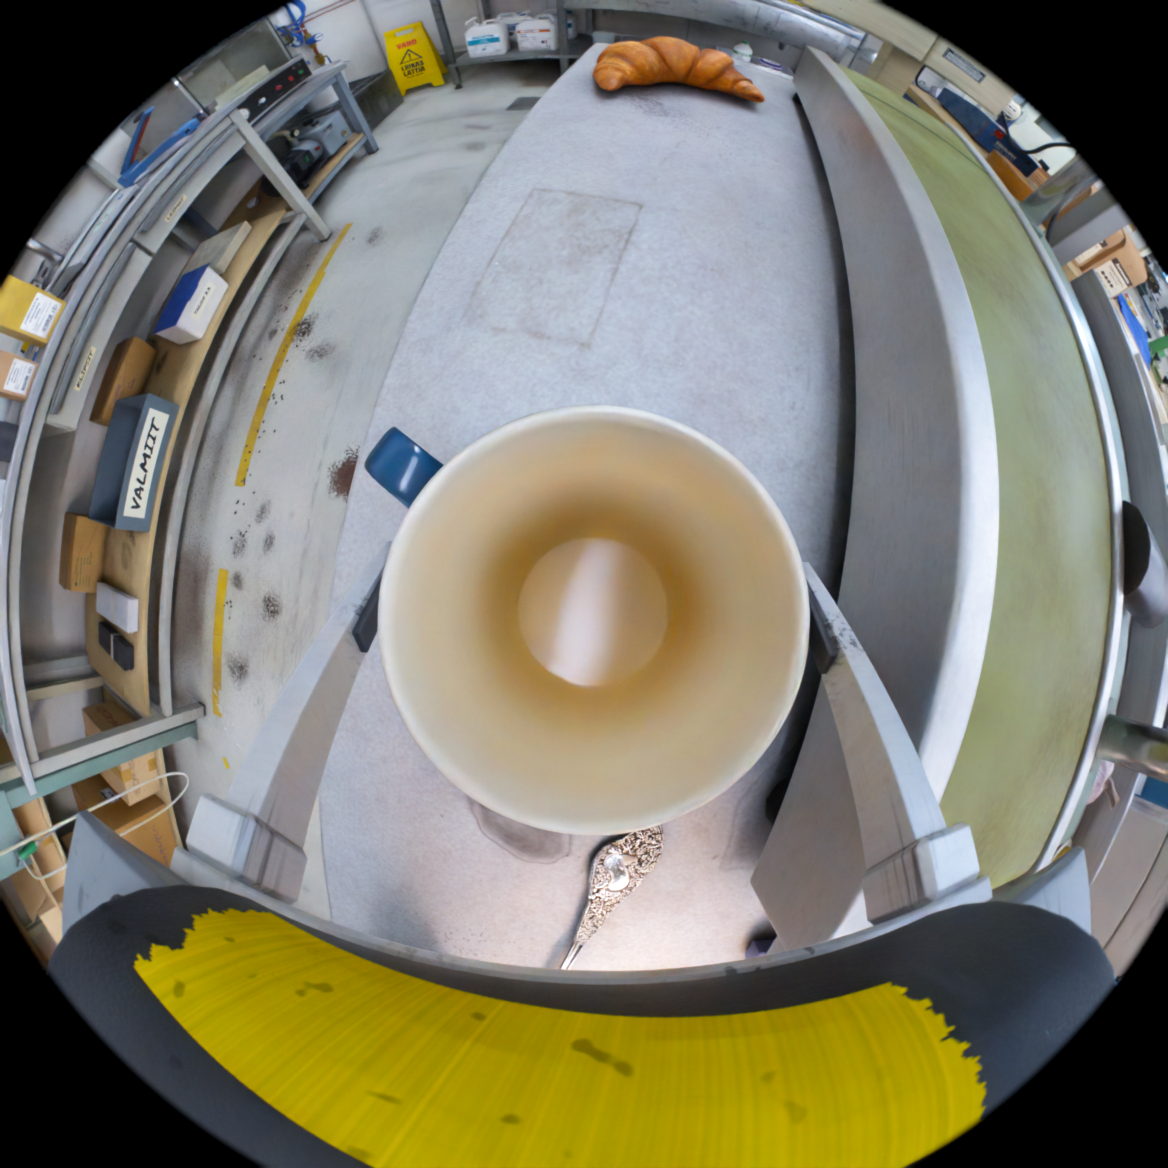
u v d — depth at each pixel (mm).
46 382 206
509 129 973
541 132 156
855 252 131
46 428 289
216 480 1012
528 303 159
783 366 159
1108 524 85
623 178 157
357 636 84
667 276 159
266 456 1009
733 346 159
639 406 160
